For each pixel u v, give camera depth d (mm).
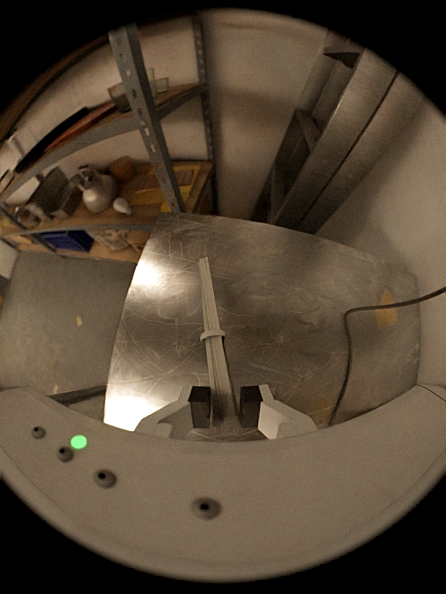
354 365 158
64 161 638
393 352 155
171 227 215
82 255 1094
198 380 164
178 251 204
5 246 1103
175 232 213
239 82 309
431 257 142
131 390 162
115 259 1058
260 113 436
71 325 1085
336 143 194
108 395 159
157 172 360
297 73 209
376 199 295
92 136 225
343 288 184
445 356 90
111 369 168
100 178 540
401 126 77
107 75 183
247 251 201
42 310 1135
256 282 190
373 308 148
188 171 671
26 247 1238
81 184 602
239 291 188
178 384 163
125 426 149
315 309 179
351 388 150
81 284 1179
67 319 1100
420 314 166
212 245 205
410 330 160
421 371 133
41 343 1045
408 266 205
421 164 105
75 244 985
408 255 204
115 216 639
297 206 380
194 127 545
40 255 1333
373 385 147
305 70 183
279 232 207
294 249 200
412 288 177
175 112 465
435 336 122
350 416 140
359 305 177
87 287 1167
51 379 953
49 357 1009
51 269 1255
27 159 211
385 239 277
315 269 191
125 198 668
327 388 154
